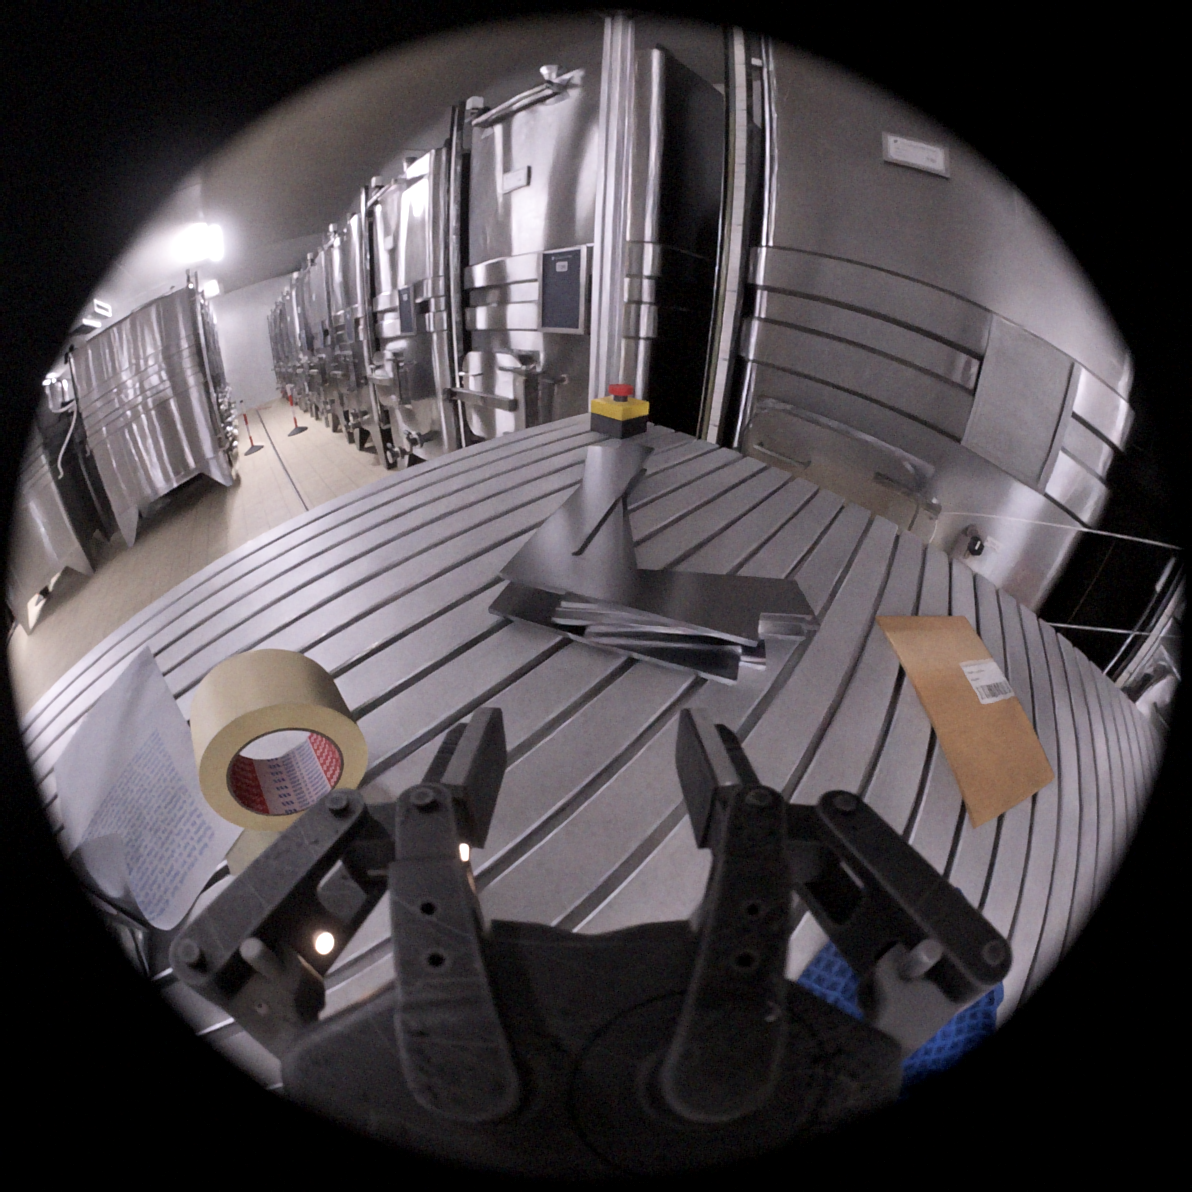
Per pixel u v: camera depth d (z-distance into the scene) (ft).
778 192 1.478
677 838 0.597
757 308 2.152
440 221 3.660
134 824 0.376
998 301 0.960
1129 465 0.960
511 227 2.972
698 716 0.350
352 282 5.959
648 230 2.302
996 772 0.586
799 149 1.147
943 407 1.566
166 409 6.116
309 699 0.471
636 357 3.077
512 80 3.041
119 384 4.233
